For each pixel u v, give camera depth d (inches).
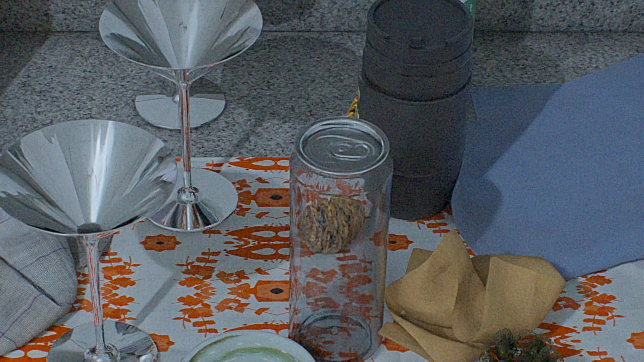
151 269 45.82
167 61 45.43
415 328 42.65
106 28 44.13
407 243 46.91
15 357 42.96
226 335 42.44
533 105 52.40
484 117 51.83
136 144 40.25
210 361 42.22
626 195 48.67
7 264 44.30
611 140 50.97
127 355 42.76
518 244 46.80
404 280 42.72
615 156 50.20
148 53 45.04
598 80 53.60
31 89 52.77
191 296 44.97
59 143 40.33
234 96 52.66
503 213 47.91
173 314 44.38
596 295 45.29
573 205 48.26
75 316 44.24
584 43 55.49
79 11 54.91
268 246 46.69
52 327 43.89
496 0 55.05
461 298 41.51
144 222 47.44
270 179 49.14
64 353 42.83
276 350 42.46
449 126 45.41
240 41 44.46
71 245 46.48
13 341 42.81
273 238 46.98
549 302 42.66
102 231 39.97
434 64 43.88
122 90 52.81
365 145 39.61
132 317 44.26
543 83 53.56
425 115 44.81
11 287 43.88
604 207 48.16
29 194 39.38
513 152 50.29
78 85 52.99
